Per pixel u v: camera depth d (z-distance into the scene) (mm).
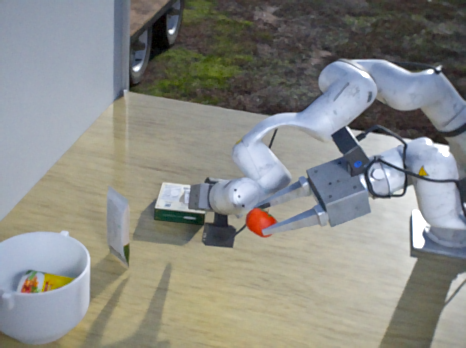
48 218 1737
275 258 1672
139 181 1931
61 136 1988
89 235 1689
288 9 6246
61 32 1859
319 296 1561
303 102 4469
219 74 4759
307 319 1490
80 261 1420
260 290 1562
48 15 1762
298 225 1199
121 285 1536
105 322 1429
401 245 1766
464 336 1486
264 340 1423
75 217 1751
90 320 1430
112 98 2365
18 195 1780
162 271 1591
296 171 2059
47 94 1843
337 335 1454
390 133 1180
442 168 1119
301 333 1450
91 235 1690
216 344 1401
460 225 1156
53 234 1427
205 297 1525
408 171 1140
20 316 1283
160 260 1626
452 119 1560
